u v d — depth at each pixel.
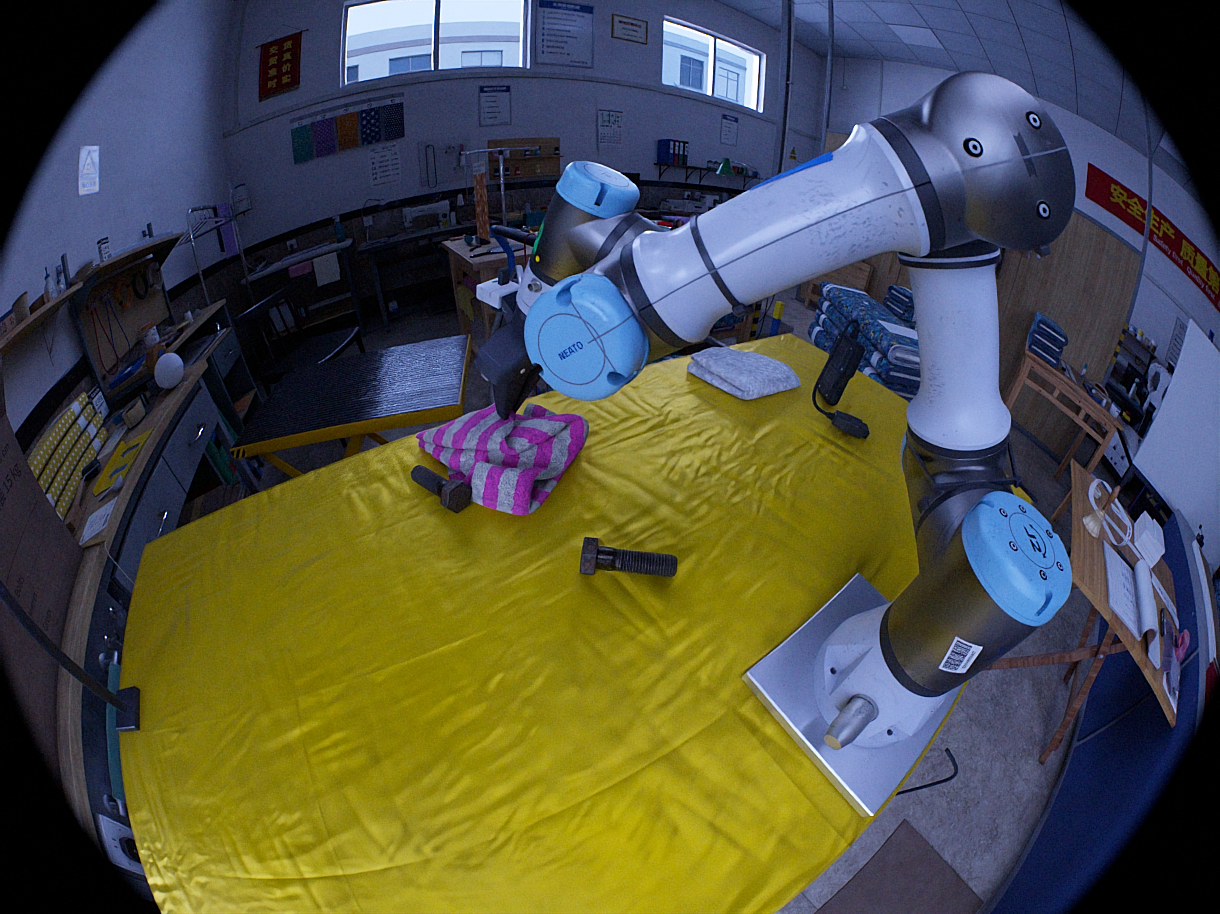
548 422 0.491
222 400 1.307
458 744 0.248
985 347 0.167
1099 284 1.032
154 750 0.125
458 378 0.974
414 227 3.012
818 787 0.216
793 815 0.201
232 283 1.987
